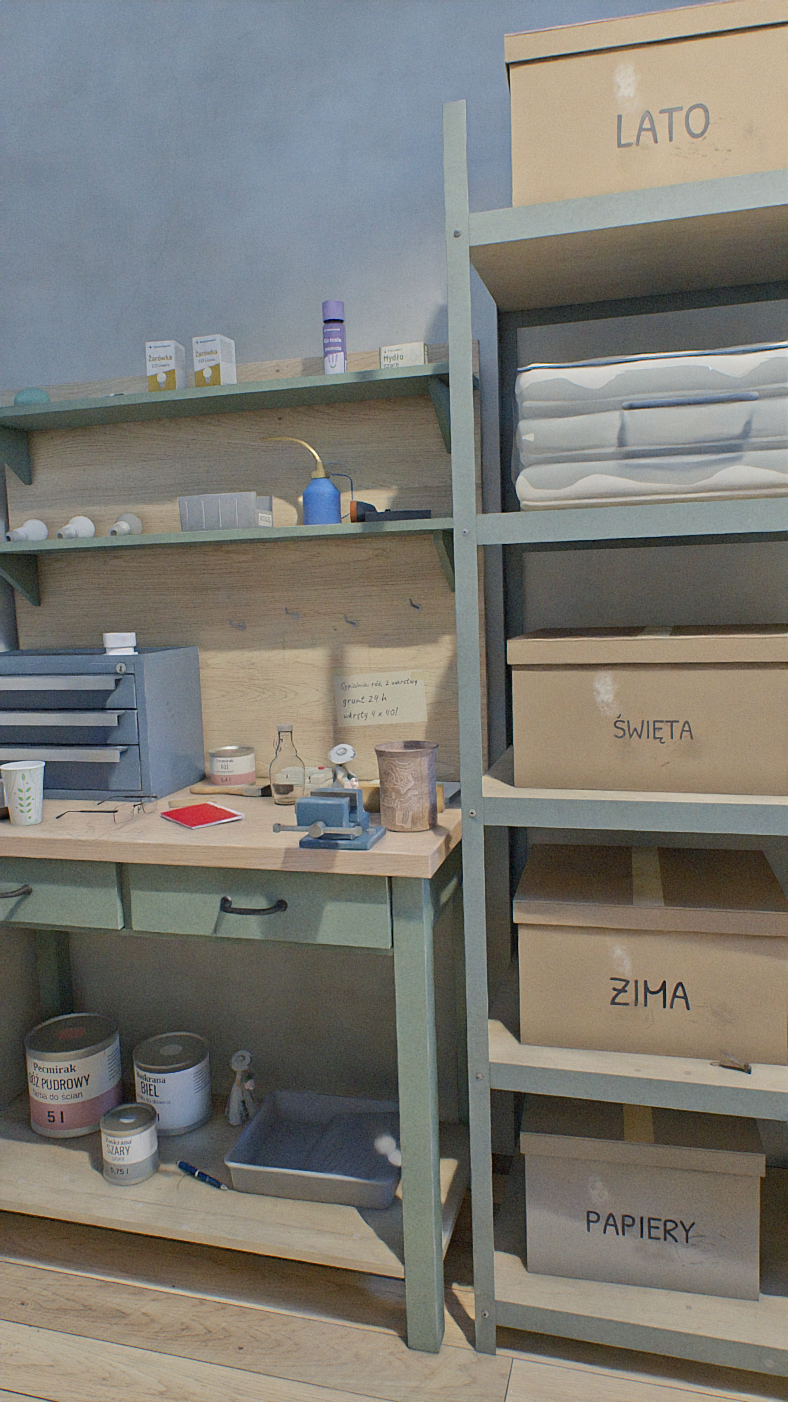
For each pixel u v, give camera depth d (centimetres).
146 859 164.1
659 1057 156.3
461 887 200.0
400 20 191.9
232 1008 228.0
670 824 144.5
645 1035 157.0
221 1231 173.5
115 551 218.6
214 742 217.1
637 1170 160.9
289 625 209.0
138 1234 196.4
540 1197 165.3
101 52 210.0
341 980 219.3
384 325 199.7
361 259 199.4
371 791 178.1
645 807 145.2
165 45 205.8
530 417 150.1
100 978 237.3
